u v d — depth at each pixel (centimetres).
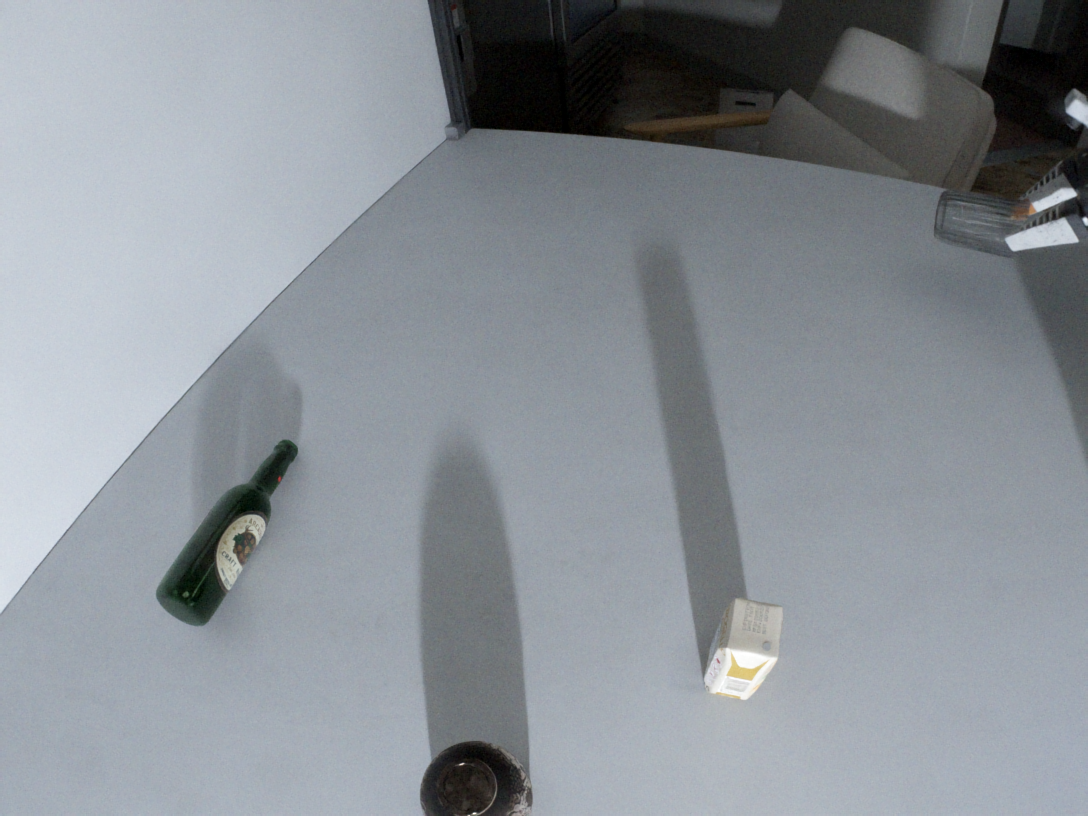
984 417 59.9
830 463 59.1
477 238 93.0
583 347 74.2
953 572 49.3
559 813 41.7
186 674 51.9
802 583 51.3
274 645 53.3
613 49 277.4
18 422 56.9
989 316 70.0
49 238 55.7
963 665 43.8
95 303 62.8
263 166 80.6
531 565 56.1
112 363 66.7
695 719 45.1
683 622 50.6
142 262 67.3
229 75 70.6
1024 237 54.6
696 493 59.0
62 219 56.5
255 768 45.7
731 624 39.9
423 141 113.5
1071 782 35.8
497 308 81.1
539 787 43.2
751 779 41.4
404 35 99.3
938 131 123.9
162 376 74.0
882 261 79.4
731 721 44.5
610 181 100.5
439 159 114.0
